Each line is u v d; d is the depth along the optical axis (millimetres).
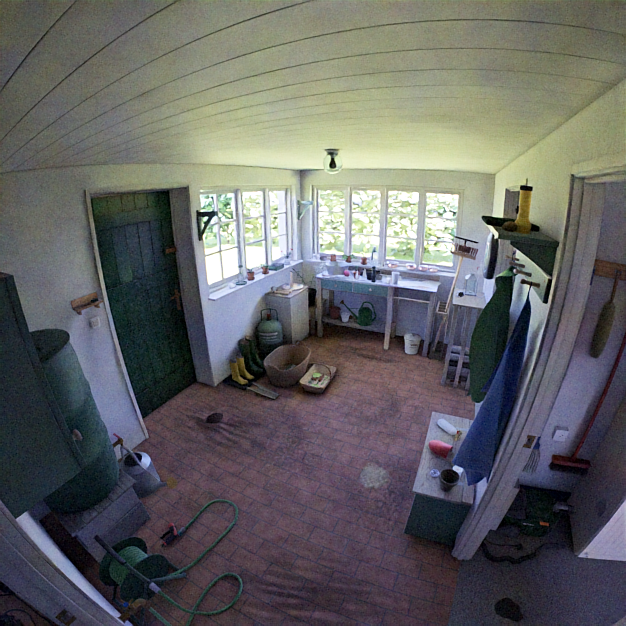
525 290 1349
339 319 4337
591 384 1417
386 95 818
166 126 1069
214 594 1314
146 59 478
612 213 1125
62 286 1669
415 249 3947
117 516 1496
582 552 1228
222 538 1657
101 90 580
